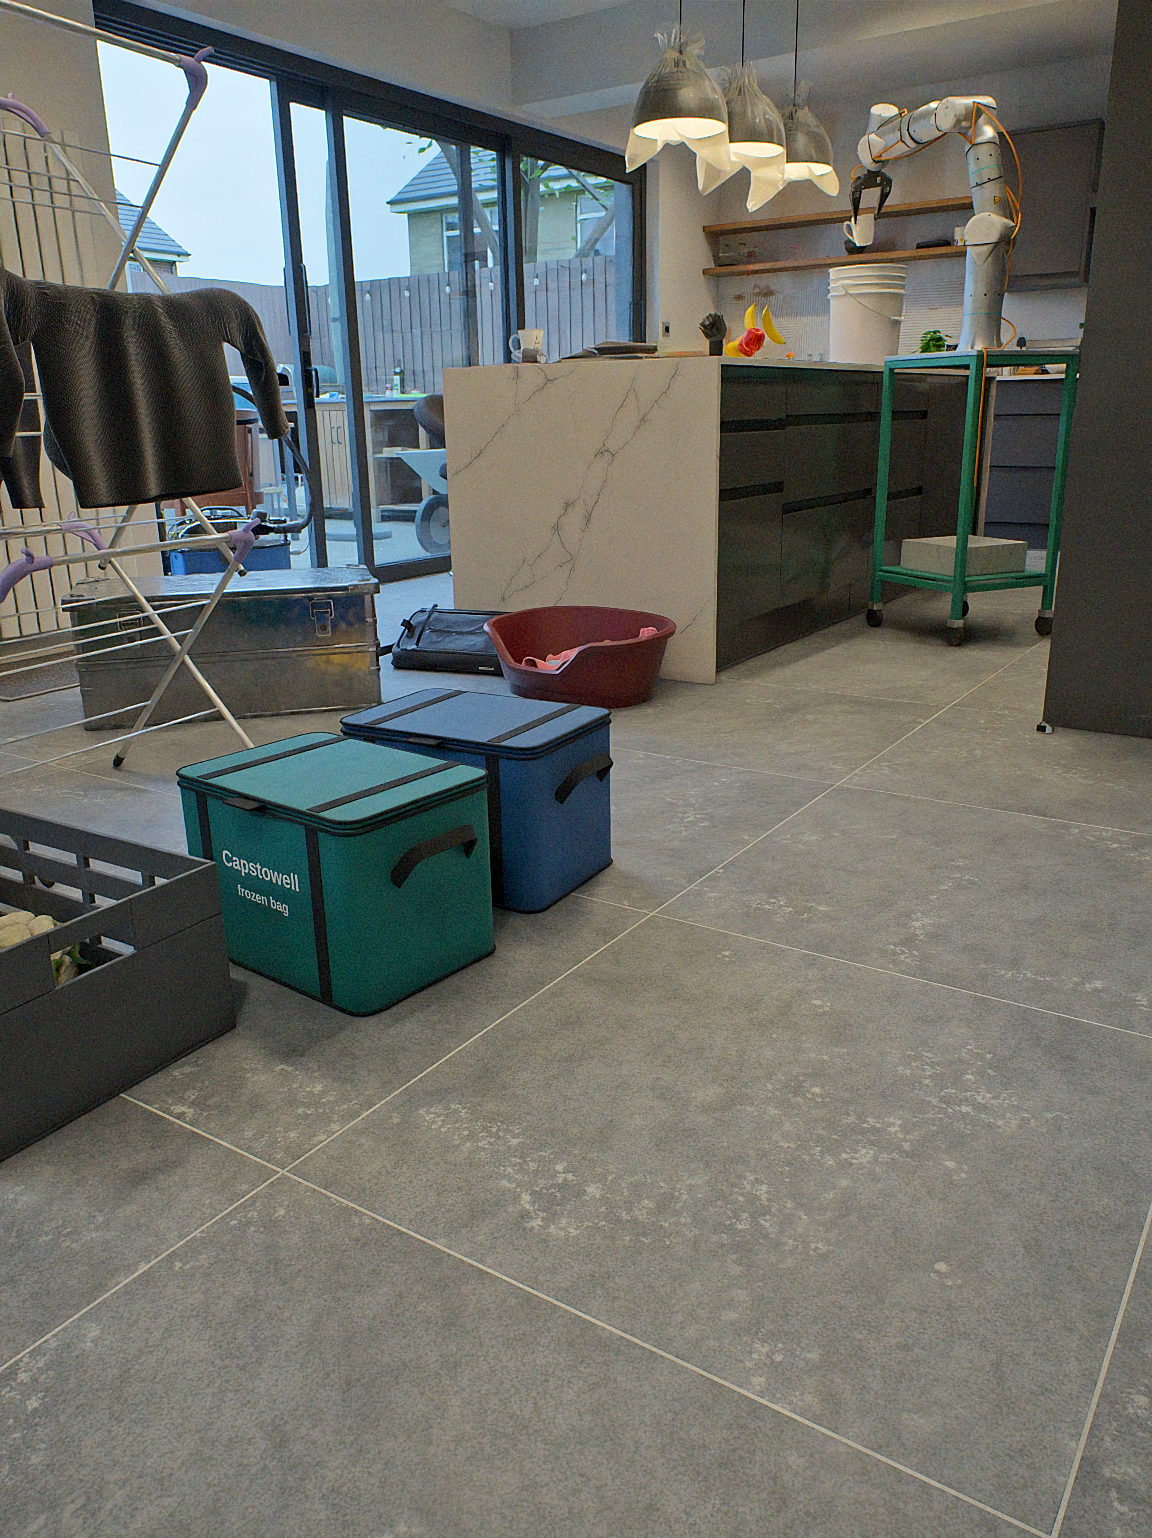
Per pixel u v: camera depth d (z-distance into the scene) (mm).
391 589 5466
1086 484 2758
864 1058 1467
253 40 4494
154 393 2061
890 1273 1103
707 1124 1338
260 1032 1557
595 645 3091
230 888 1710
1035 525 6390
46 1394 985
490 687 3482
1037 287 6414
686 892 1981
